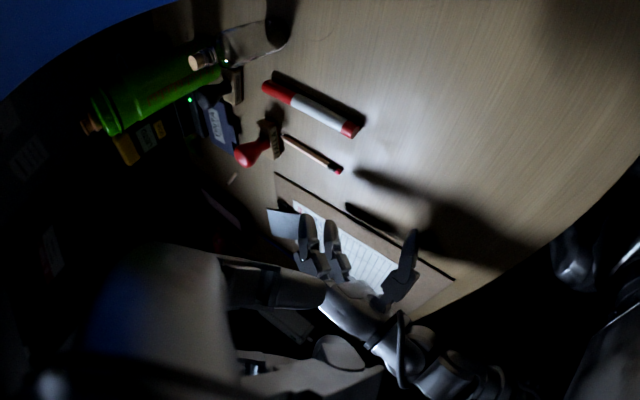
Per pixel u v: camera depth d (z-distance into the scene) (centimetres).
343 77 21.8
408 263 24.9
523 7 8.7
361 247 38.8
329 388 5.9
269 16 21.0
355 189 31.6
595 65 7.3
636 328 7.0
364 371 7.4
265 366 12.5
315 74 23.4
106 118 20.7
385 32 16.4
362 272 44.1
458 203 23.0
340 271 31.8
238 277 11.0
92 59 94.0
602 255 17.8
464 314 167.5
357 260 42.3
